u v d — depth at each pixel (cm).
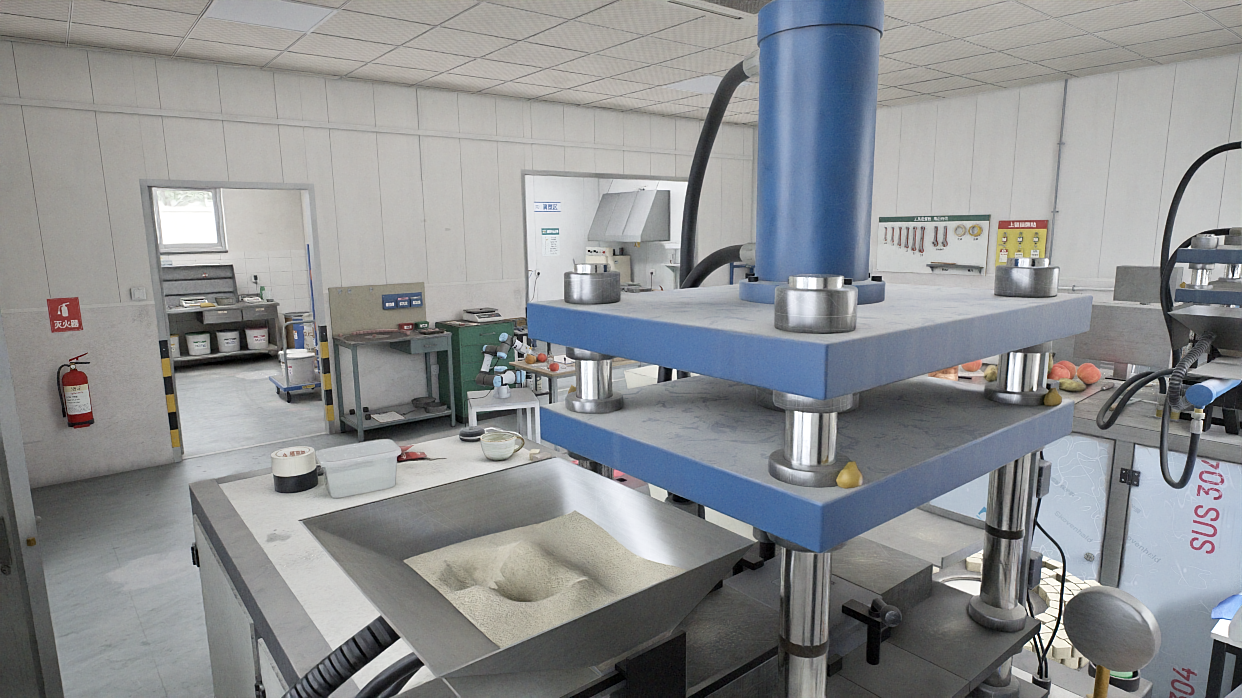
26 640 178.5
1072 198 636.0
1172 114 573.4
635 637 63.3
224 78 537.5
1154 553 226.3
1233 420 211.8
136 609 334.4
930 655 86.0
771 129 79.4
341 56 514.1
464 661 47.8
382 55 510.5
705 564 57.0
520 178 706.5
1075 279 641.5
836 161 76.7
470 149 669.3
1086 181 626.0
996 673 92.8
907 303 78.9
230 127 544.1
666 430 76.7
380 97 611.4
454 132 657.3
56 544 405.8
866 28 75.3
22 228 475.8
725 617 85.7
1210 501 213.4
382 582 58.1
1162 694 229.1
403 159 630.7
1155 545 225.8
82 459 512.4
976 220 701.9
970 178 703.6
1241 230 239.5
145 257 520.7
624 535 74.7
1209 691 187.0
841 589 92.0
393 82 604.2
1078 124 625.6
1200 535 216.3
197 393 785.7
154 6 395.9
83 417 496.1
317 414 688.5
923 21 442.8
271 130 562.0
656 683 65.3
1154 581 227.2
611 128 768.2
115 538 412.9
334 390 618.6
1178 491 219.4
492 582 66.6
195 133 530.4
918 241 751.2
